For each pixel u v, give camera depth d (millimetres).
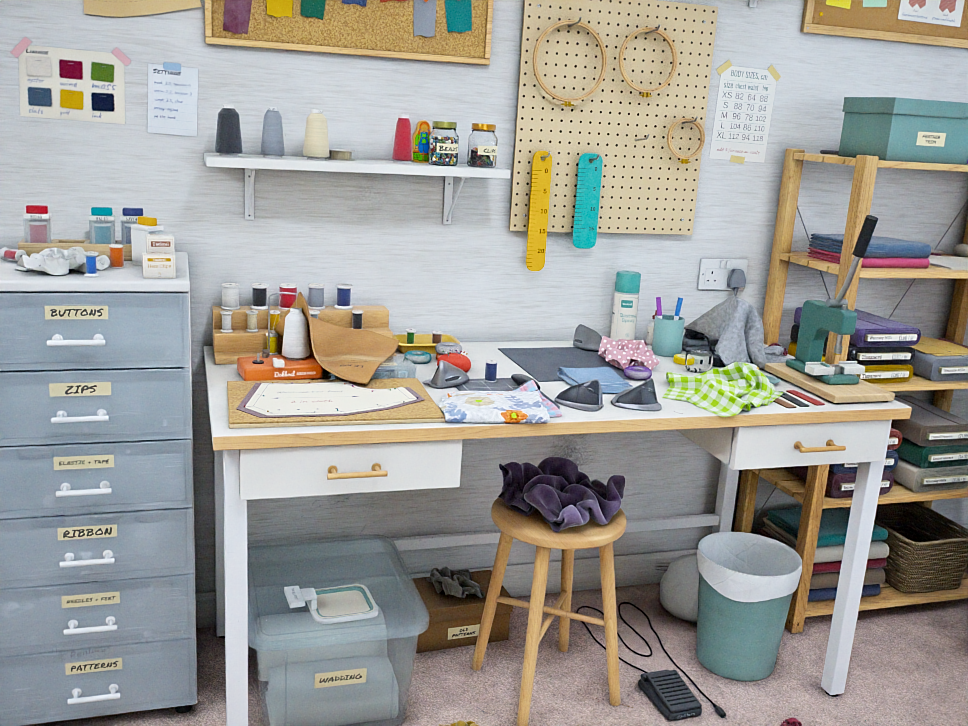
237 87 2175
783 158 2637
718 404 2029
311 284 2283
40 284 1789
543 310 2542
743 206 2639
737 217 2642
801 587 2592
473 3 2268
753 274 2704
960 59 2722
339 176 2294
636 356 2334
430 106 2315
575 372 2187
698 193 2588
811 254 2604
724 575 2312
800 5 2533
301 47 2175
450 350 2212
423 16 2239
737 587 2299
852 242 2355
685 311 2671
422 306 2440
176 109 2148
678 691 2258
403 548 2525
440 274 2432
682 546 2878
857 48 2616
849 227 2365
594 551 2789
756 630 2334
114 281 1829
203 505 2406
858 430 2119
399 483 1824
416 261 2405
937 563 2751
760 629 2335
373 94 2268
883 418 2120
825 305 2235
